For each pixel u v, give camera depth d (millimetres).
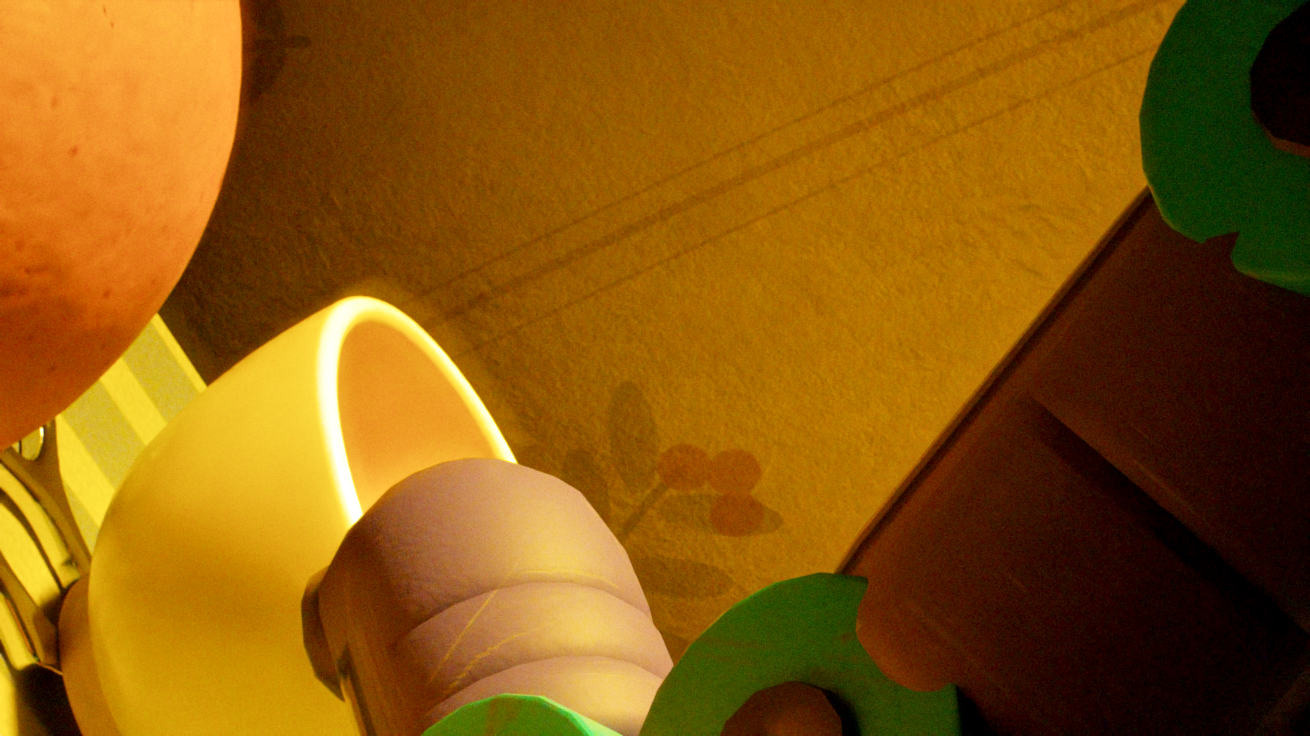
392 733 101
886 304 431
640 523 455
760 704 77
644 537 457
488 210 411
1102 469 73
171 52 171
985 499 75
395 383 273
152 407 310
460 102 398
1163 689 74
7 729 244
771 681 78
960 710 73
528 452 442
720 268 423
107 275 175
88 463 286
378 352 266
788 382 439
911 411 445
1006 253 426
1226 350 72
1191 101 75
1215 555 73
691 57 397
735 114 405
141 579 237
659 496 451
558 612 102
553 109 401
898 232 422
